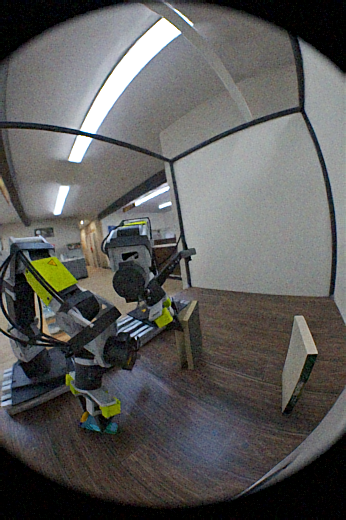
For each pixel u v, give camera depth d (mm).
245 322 493
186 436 165
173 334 513
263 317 490
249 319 504
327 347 243
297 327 198
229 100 1126
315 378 186
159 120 1622
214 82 1009
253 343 379
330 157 303
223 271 817
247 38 400
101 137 539
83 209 5215
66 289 230
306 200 473
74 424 179
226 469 85
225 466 92
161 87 1074
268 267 642
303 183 465
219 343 420
